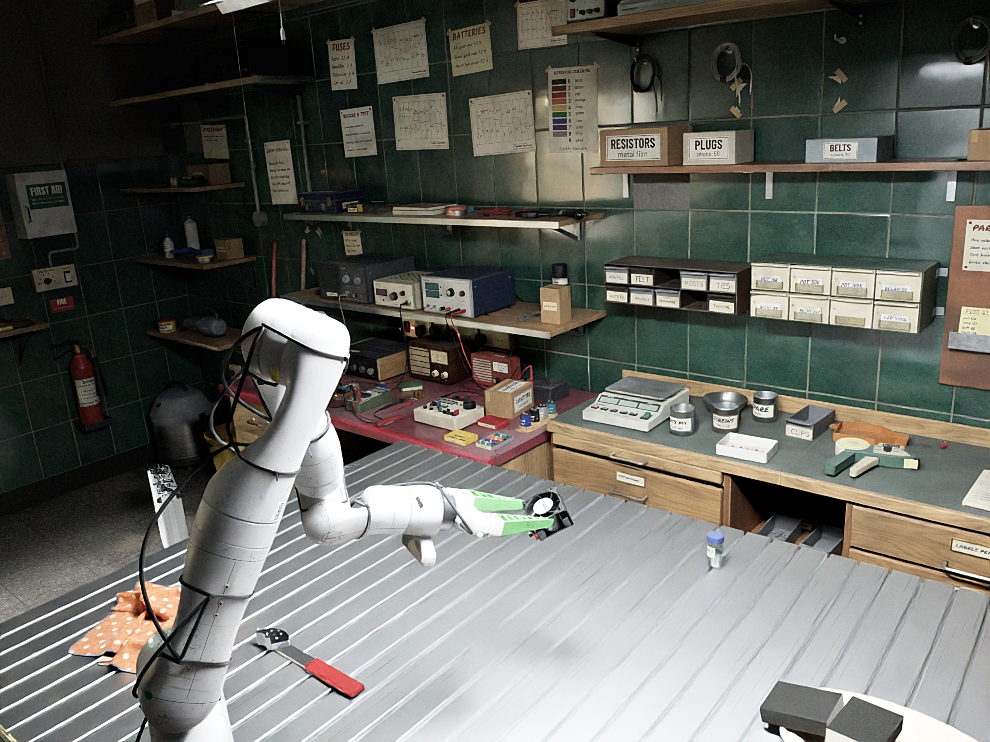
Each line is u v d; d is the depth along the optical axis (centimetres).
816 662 134.2
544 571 168.0
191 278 465.2
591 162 270.9
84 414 425.1
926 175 206.2
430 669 139.2
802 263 216.9
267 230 403.3
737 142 222.1
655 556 172.8
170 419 440.7
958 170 184.0
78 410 433.0
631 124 257.8
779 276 220.8
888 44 204.0
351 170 350.6
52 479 427.2
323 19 337.6
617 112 259.7
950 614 144.2
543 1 266.6
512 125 287.8
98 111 418.8
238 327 445.1
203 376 486.0
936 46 197.1
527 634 148.0
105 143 424.0
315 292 351.7
